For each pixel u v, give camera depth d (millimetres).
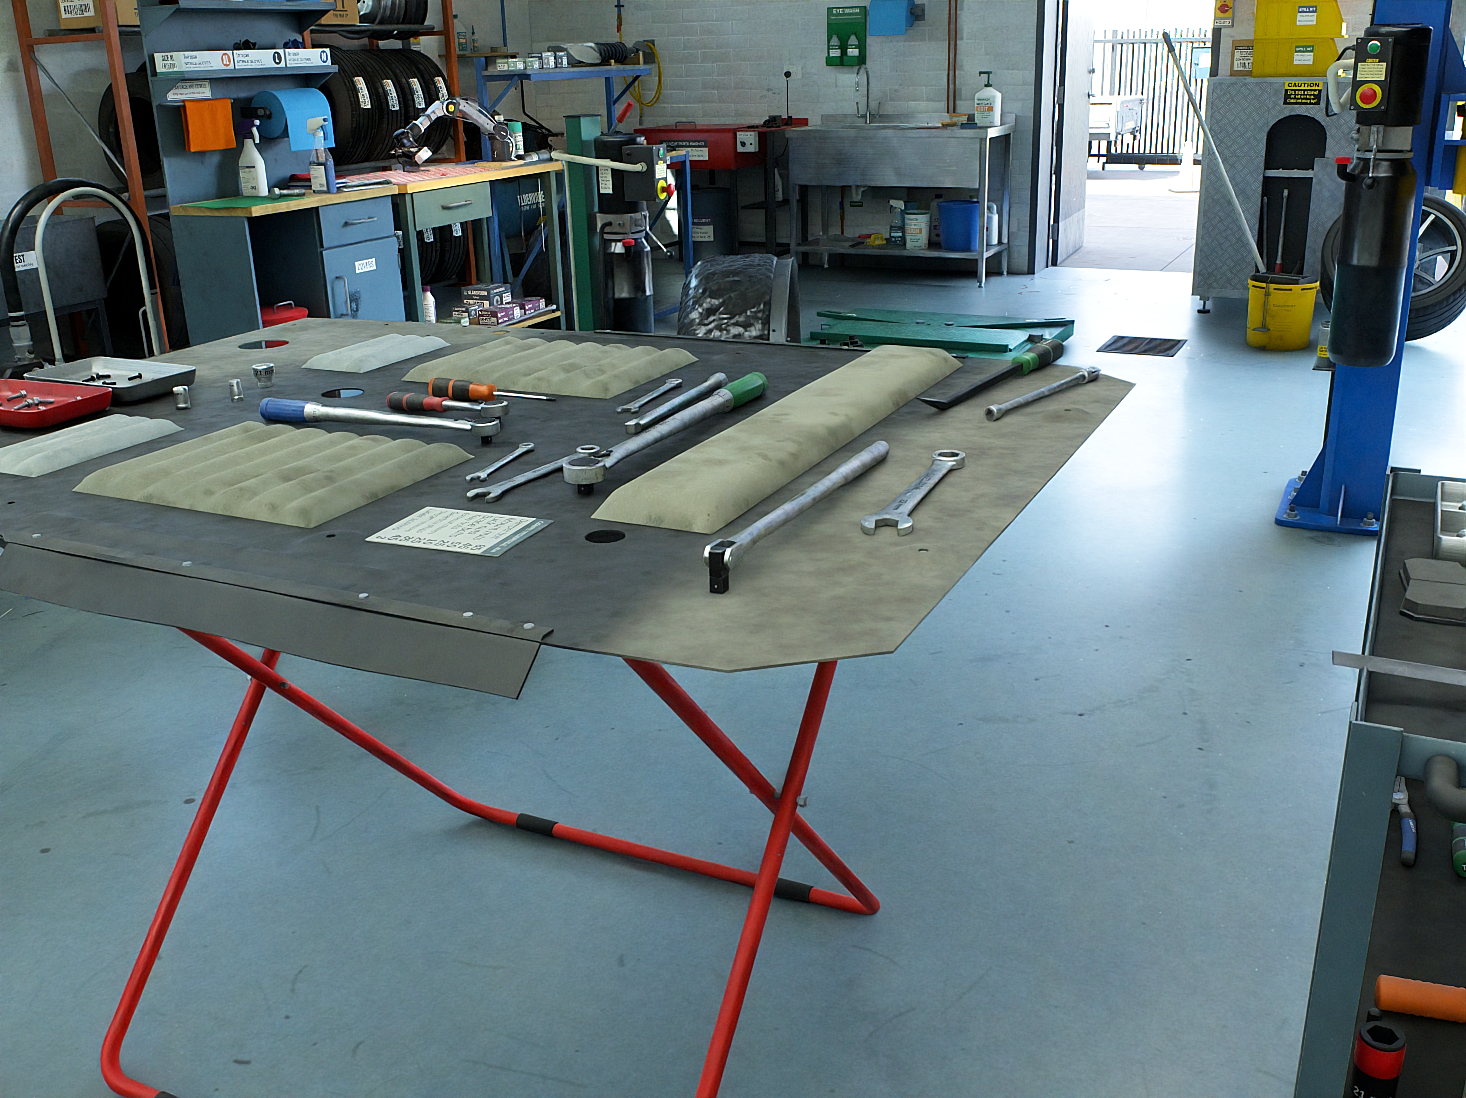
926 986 2062
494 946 2187
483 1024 2008
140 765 2789
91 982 2120
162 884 2376
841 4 8427
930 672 3103
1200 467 4528
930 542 1261
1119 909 2230
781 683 3072
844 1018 1999
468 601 1156
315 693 3091
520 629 1088
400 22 7508
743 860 2402
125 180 6405
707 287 3375
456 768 2744
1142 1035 1942
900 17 8093
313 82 5262
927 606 1117
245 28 4972
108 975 2136
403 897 2322
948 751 2752
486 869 2397
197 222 4747
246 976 2127
